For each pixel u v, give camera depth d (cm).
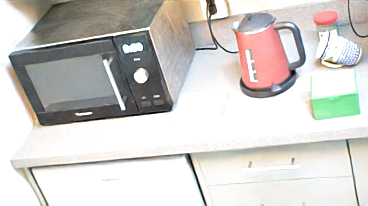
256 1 218.3
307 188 184.9
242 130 177.6
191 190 193.8
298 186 185.2
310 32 216.6
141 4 202.8
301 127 170.9
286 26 180.9
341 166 177.5
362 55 193.9
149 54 185.8
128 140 190.3
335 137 167.6
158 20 192.8
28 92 204.7
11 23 211.9
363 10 209.2
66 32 200.4
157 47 189.4
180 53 209.2
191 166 192.4
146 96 194.8
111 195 203.0
